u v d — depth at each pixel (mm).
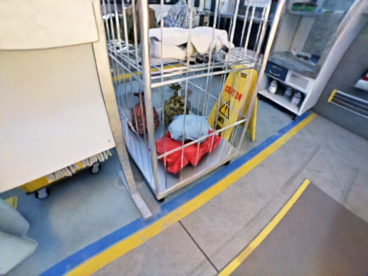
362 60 1446
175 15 790
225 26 2527
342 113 1720
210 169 1002
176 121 951
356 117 1626
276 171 1204
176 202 983
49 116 468
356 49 1451
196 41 544
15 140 440
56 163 566
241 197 1031
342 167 1267
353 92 1575
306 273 705
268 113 1831
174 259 746
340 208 973
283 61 1566
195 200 1001
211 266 730
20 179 508
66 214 850
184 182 907
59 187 972
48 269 658
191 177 926
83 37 282
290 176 1172
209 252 780
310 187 1095
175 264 729
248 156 1305
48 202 888
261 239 828
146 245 785
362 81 1361
